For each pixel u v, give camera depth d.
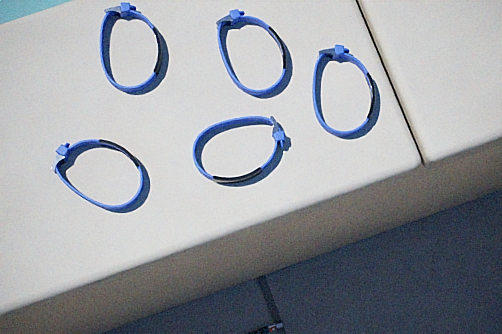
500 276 1.366
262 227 0.870
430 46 0.889
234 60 0.885
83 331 1.266
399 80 0.884
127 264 0.840
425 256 1.372
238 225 0.850
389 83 0.885
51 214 0.849
